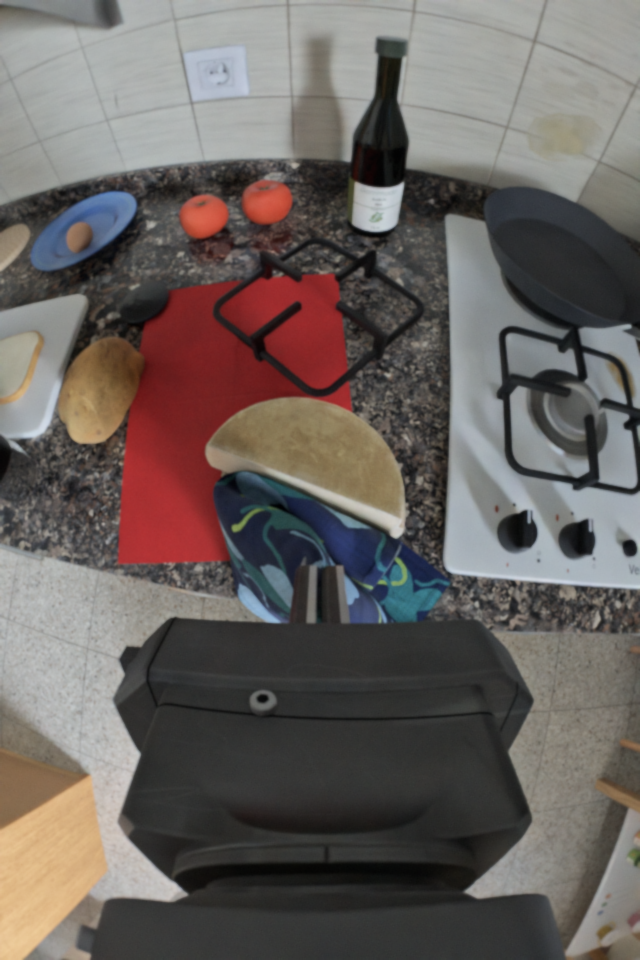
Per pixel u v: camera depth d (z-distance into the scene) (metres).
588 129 0.314
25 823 0.638
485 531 0.362
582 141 0.337
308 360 0.414
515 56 0.248
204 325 0.427
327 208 0.488
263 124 0.415
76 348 0.422
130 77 0.307
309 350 0.417
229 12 0.228
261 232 0.472
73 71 0.267
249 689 0.088
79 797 0.928
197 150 0.458
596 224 0.396
